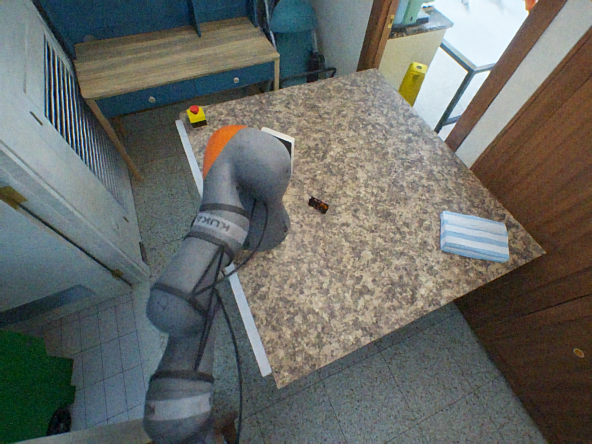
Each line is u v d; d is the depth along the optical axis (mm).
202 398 602
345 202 1213
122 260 1621
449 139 1500
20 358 1308
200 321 647
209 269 633
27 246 1195
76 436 798
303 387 1658
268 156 749
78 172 1393
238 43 2018
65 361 1588
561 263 1194
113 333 1739
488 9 2526
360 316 981
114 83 1708
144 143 2505
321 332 948
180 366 614
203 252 657
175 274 615
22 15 1392
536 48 1040
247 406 1596
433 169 1336
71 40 1841
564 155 1065
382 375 1713
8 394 1187
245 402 1605
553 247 1203
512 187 1285
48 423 1363
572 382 1312
